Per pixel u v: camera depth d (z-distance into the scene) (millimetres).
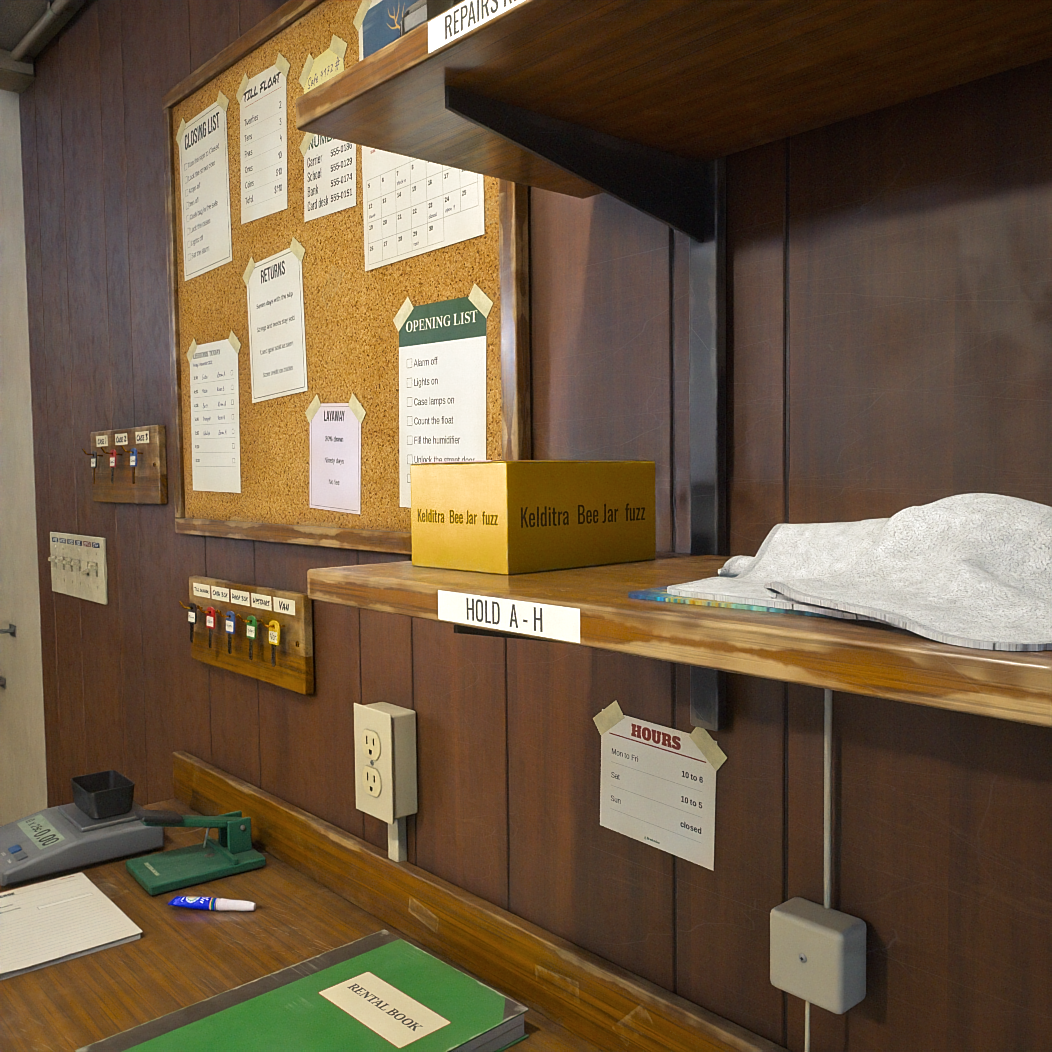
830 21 490
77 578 1830
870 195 636
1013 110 569
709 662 406
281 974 915
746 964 738
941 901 623
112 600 1714
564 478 626
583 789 860
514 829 932
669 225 696
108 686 1750
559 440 862
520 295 870
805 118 625
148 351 1543
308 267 1142
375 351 1046
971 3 473
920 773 629
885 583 435
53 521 1942
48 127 1853
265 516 1249
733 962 747
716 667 403
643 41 510
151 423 1547
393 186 1006
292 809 1232
